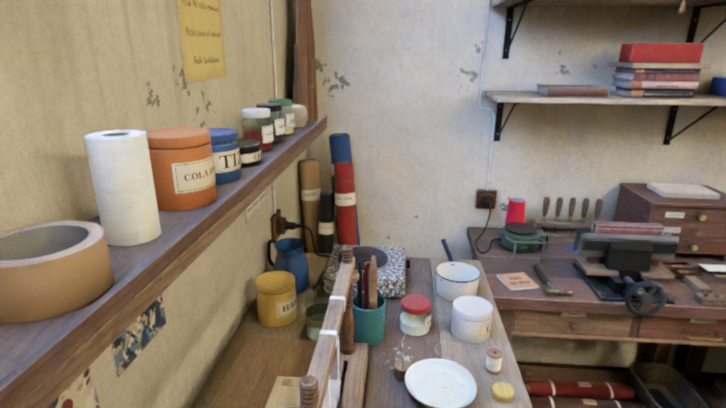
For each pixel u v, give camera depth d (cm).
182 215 61.3
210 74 95.9
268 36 136.6
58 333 32.7
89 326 35.0
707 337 145.0
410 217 204.6
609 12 170.6
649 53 155.9
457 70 182.1
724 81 163.5
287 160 94.9
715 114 179.1
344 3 177.6
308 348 103.1
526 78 180.8
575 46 175.4
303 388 55.3
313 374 62.0
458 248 207.5
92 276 39.9
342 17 179.3
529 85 181.6
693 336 149.1
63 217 55.5
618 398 191.4
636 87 157.6
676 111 179.4
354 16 178.8
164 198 62.3
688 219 165.8
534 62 178.6
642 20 170.5
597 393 191.5
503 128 188.0
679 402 190.1
